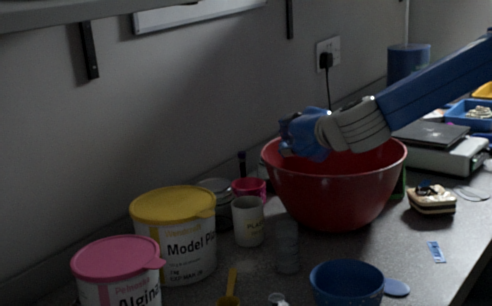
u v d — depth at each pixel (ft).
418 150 4.763
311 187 3.644
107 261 2.957
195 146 4.455
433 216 4.043
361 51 6.609
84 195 3.651
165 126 4.156
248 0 4.699
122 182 3.893
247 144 5.020
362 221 3.832
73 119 3.509
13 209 3.273
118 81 3.751
